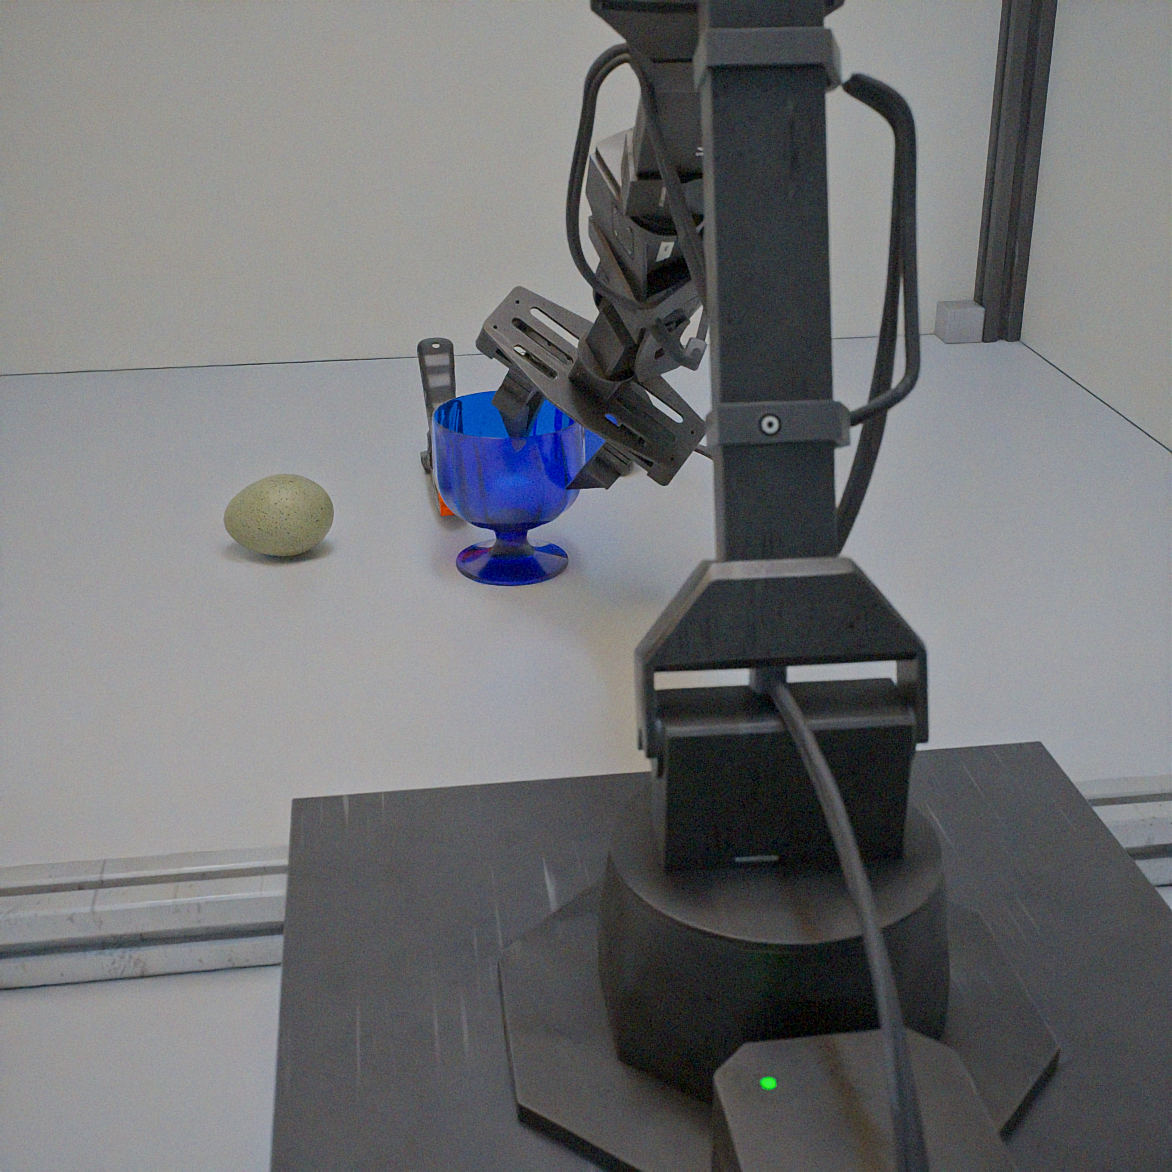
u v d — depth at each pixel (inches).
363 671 39.18
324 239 61.02
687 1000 22.04
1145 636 40.69
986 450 53.28
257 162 59.52
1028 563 44.87
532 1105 22.56
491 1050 24.11
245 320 61.89
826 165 21.66
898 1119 17.18
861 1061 20.76
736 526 21.96
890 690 22.77
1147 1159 22.05
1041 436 54.51
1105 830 29.41
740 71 21.45
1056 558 45.17
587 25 59.11
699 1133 22.05
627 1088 22.85
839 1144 19.44
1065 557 45.23
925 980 22.72
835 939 21.30
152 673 39.14
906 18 60.58
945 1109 19.97
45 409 57.71
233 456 53.13
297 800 30.48
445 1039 24.34
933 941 22.60
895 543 46.20
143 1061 26.60
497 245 62.02
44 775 34.85
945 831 29.41
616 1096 22.71
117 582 44.02
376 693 38.15
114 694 38.18
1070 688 38.20
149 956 28.37
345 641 40.67
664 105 27.67
